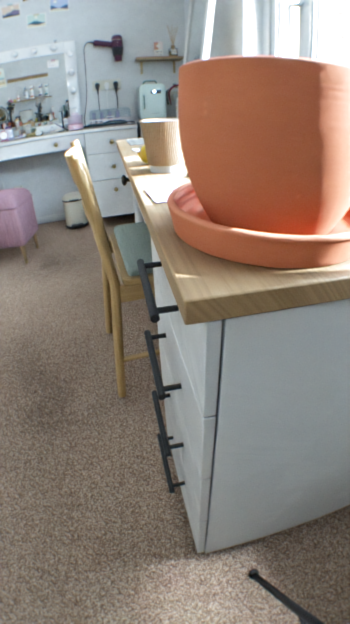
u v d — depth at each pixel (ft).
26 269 6.497
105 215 7.815
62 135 6.518
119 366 3.419
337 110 0.769
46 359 4.258
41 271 6.385
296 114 0.776
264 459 1.489
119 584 2.076
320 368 1.190
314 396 1.286
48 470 2.919
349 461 1.819
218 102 0.843
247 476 1.553
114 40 6.456
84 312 5.148
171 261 1.057
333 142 0.818
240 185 0.960
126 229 3.700
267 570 2.135
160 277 1.858
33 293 5.685
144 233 3.573
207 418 1.208
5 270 6.519
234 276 0.968
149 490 2.782
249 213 1.027
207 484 1.518
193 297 0.880
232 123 0.850
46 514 2.540
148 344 1.914
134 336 4.634
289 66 0.712
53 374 4.027
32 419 3.433
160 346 2.473
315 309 1.015
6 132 6.585
